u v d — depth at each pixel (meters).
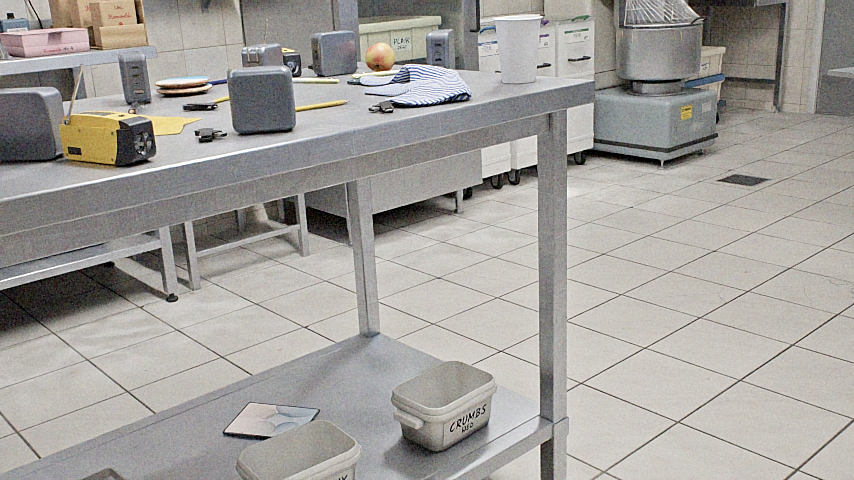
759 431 2.040
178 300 3.061
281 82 1.133
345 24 3.200
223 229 3.867
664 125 4.446
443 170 3.692
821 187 4.057
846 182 4.120
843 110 5.684
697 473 1.889
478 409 1.622
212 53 3.666
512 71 1.490
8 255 0.929
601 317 2.729
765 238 3.388
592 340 2.570
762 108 6.096
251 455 1.451
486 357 2.498
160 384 2.434
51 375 2.526
